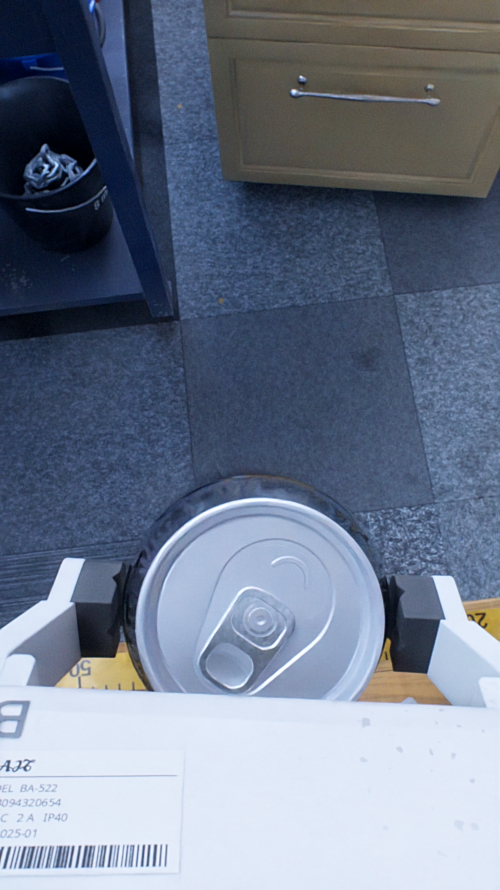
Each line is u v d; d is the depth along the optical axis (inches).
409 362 61.63
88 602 6.18
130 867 3.90
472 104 52.70
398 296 63.64
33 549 57.72
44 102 56.27
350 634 6.33
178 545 6.32
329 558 6.33
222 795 4.29
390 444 59.40
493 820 4.24
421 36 47.56
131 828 4.08
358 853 4.03
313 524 6.39
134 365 62.46
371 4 45.76
